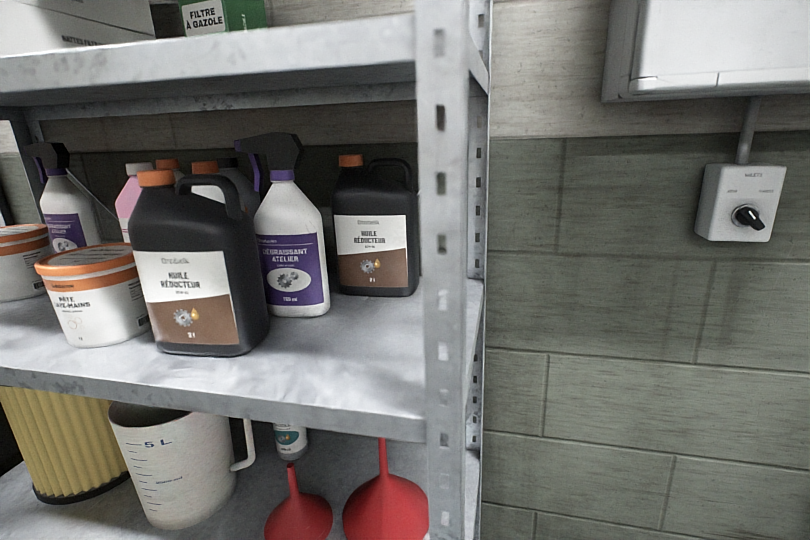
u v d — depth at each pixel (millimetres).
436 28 295
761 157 626
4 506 810
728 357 728
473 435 895
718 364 736
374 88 715
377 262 686
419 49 302
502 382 846
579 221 714
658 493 843
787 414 735
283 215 590
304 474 859
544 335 793
